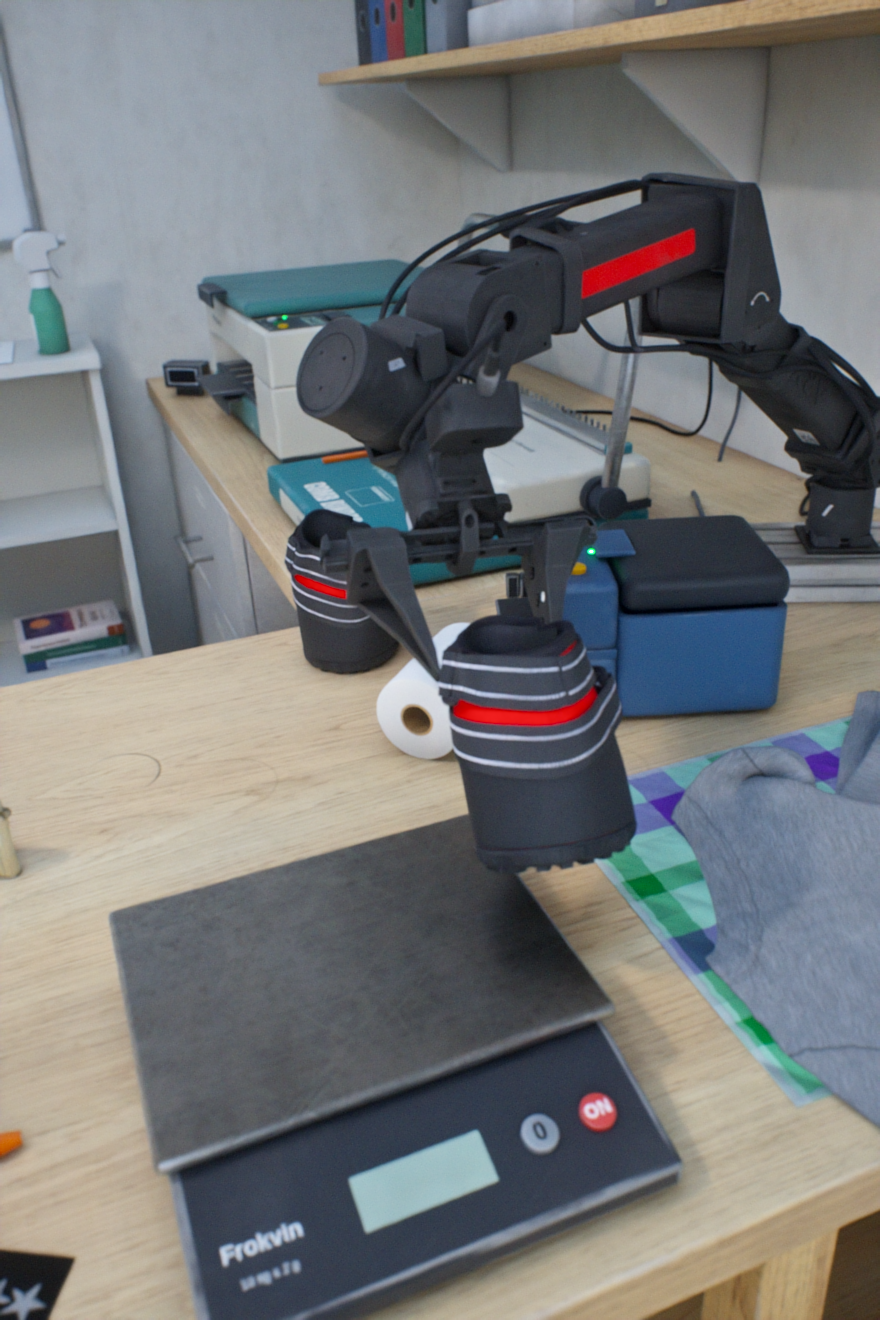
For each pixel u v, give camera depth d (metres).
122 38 1.886
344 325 0.622
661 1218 0.479
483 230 2.148
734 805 0.747
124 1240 0.481
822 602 1.047
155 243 2.041
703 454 1.497
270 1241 0.448
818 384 0.915
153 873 0.716
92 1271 0.469
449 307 0.650
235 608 1.598
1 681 2.060
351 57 2.036
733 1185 0.492
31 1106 0.550
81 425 2.104
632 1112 0.498
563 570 0.625
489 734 0.563
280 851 0.731
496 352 0.545
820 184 1.262
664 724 0.857
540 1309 0.445
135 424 2.165
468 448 0.608
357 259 2.195
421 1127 0.489
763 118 1.323
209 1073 0.503
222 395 1.655
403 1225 0.455
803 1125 0.519
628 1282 0.457
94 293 2.037
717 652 0.832
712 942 0.633
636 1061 0.558
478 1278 0.458
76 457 2.125
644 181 0.804
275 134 2.042
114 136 1.943
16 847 0.749
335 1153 0.478
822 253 1.282
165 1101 0.490
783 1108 0.528
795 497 1.321
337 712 0.898
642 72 1.243
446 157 2.178
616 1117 0.496
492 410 0.568
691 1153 0.508
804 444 0.993
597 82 1.657
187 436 1.711
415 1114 0.493
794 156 1.292
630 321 0.784
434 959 0.564
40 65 1.857
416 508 0.635
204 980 0.558
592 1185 0.472
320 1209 0.459
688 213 0.741
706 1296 0.583
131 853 0.737
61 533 1.937
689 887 0.677
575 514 1.152
